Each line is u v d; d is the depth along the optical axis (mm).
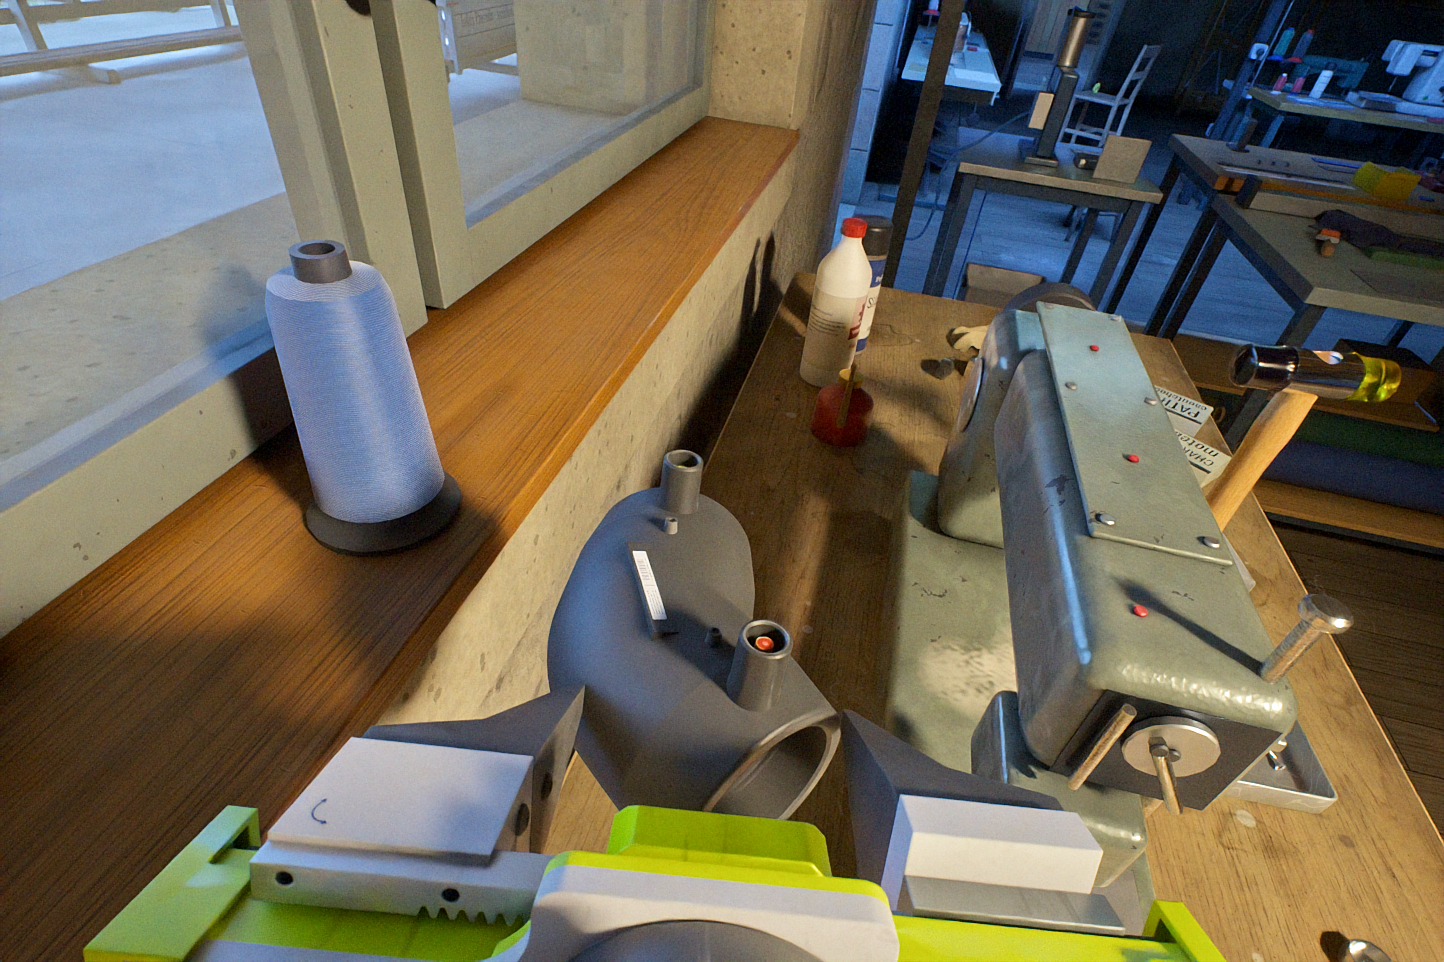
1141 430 453
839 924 104
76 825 267
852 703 635
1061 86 2204
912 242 4240
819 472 895
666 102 1038
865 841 170
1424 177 2458
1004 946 128
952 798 153
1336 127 8324
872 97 4301
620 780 196
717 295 948
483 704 501
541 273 685
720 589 233
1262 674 308
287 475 428
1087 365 517
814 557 775
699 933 101
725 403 1247
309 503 411
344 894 117
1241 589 354
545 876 107
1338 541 2362
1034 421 478
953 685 566
